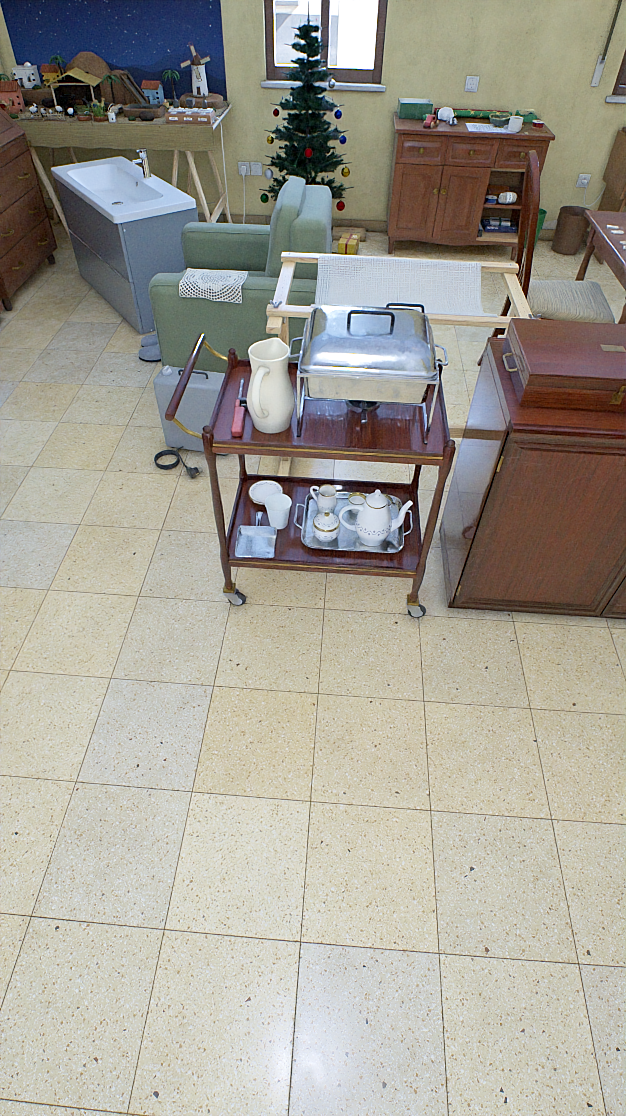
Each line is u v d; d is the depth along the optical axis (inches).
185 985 51.82
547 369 55.28
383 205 171.78
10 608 79.62
